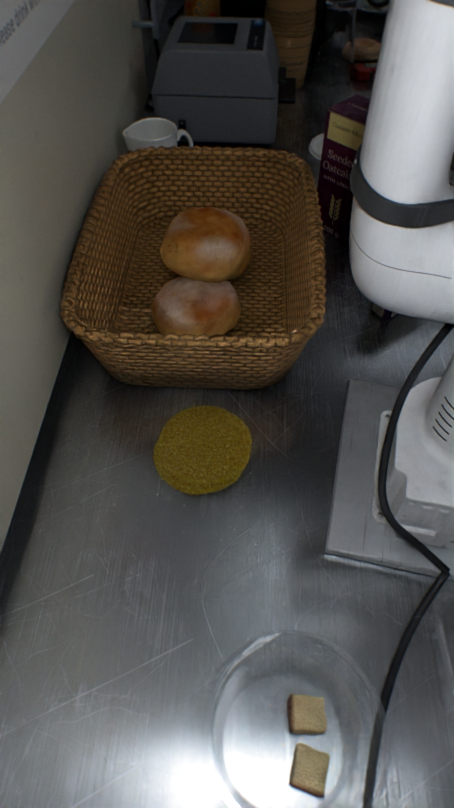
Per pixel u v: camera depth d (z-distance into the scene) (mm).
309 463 538
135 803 369
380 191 273
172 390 595
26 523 498
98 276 610
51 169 533
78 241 595
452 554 467
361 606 452
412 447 446
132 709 405
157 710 404
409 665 423
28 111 473
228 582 464
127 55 822
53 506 509
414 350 632
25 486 522
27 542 487
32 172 488
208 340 499
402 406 437
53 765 382
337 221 743
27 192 479
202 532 493
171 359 535
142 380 578
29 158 480
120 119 797
